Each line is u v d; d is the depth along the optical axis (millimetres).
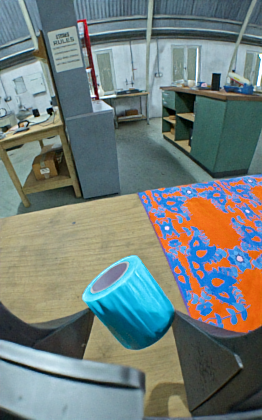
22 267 329
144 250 310
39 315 251
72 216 419
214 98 1402
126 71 3603
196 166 2110
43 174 1907
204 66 3414
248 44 2839
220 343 51
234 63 3255
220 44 2984
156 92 3949
